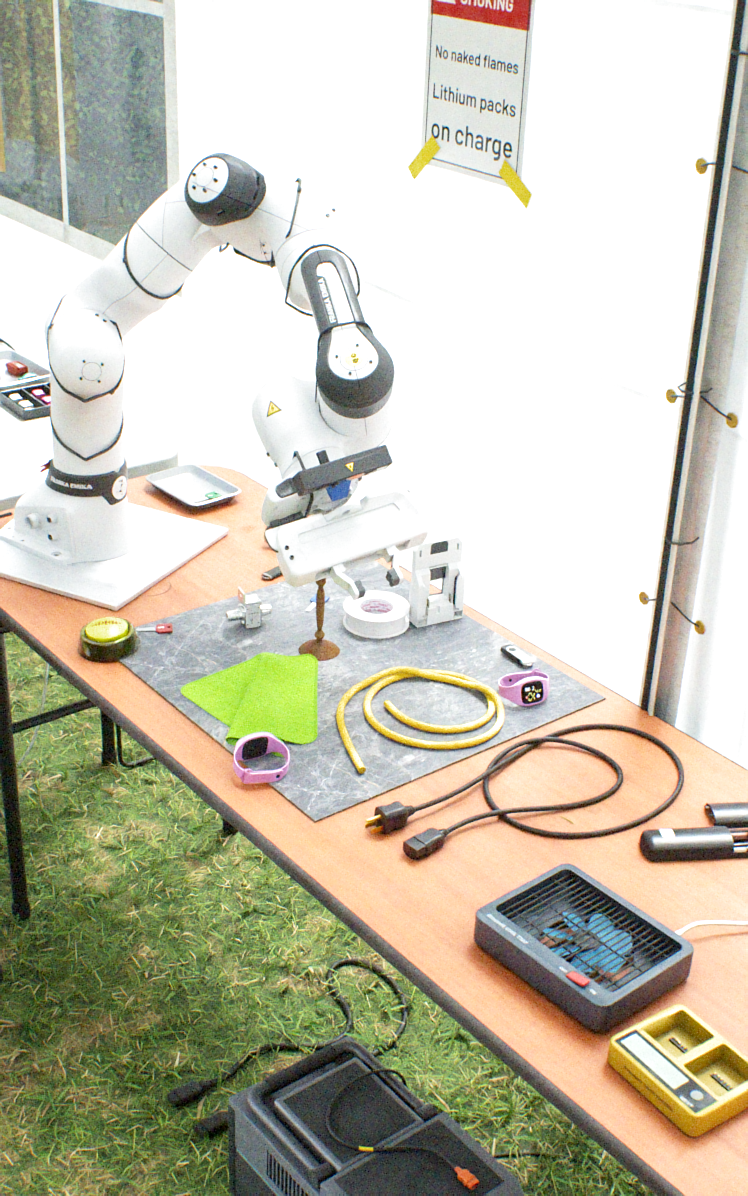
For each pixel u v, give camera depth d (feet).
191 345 9.287
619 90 6.072
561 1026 4.973
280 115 7.953
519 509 7.255
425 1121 6.812
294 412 6.424
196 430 9.510
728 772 6.348
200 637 7.189
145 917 9.092
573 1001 4.957
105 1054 8.075
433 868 5.700
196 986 8.575
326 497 6.358
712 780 6.291
